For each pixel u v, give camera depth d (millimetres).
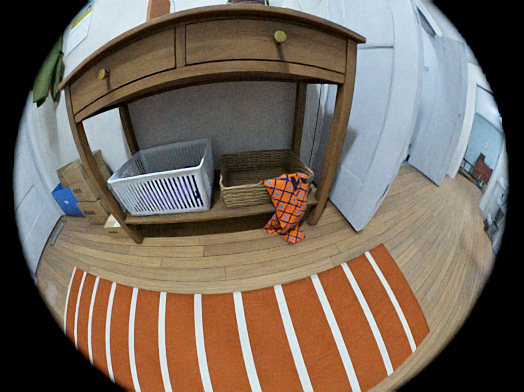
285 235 623
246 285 448
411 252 446
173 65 223
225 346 251
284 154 773
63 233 362
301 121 686
